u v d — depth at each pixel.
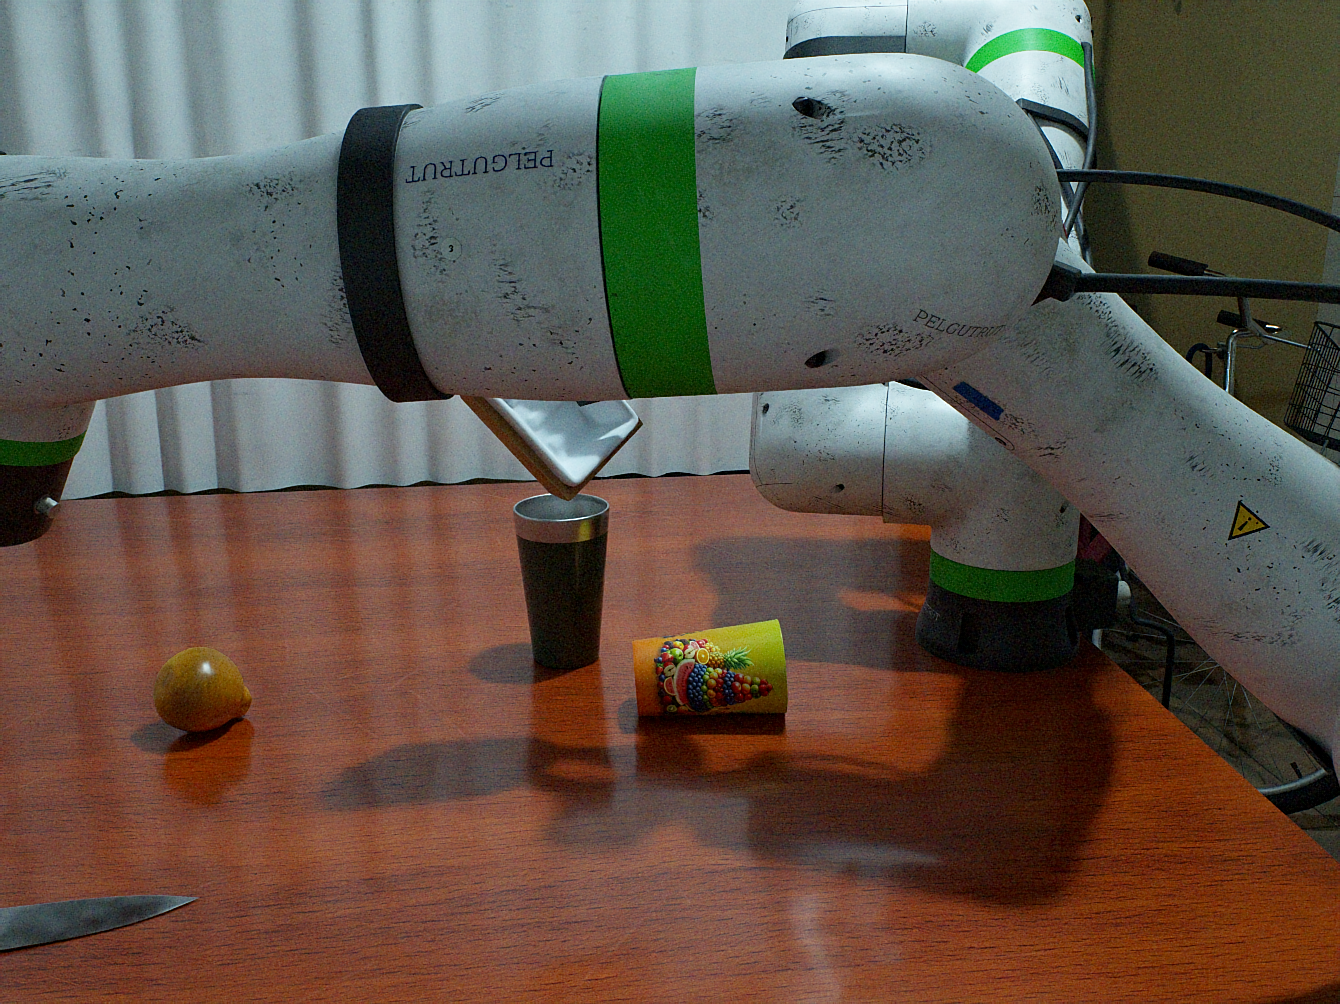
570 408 1.001
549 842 0.898
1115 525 0.670
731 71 0.456
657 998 0.736
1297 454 0.654
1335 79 2.907
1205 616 0.671
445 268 0.448
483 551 1.518
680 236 0.434
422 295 0.453
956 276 0.432
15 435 0.644
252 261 0.465
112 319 0.478
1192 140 3.502
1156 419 0.636
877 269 0.432
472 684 1.155
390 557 1.500
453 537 1.571
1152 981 0.747
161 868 0.871
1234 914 0.810
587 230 0.436
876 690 1.135
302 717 1.093
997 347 0.628
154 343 0.485
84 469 1.749
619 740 1.047
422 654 1.222
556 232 0.438
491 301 0.449
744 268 0.435
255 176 0.472
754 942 0.786
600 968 0.763
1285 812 2.522
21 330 0.479
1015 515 1.137
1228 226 3.352
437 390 0.496
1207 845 0.887
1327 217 0.693
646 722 1.078
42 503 0.677
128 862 0.879
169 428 1.764
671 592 1.379
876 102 0.433
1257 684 0.686
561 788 0.972
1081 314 0.628
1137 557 0.677
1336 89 2.905
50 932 0.797
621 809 0.941
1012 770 0.992
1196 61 3.463
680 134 0.437
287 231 0.461
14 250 0.471
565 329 0.452
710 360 0.461
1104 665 1.183
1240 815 0.925
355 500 1.732
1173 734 1.048
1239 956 0.769
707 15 1.675
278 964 0.770
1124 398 0.633
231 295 0.471
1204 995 0.735
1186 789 0.962
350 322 0.466
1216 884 0.842
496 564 1.472
